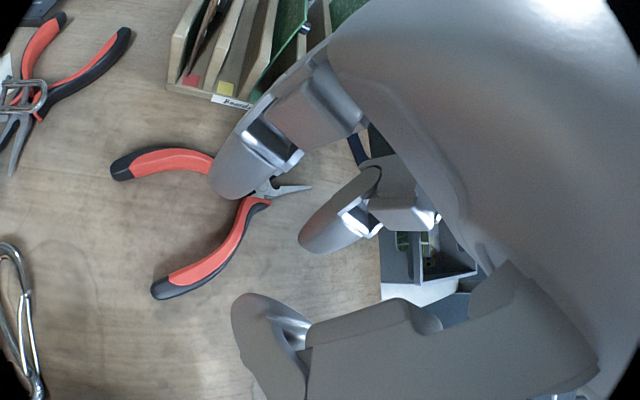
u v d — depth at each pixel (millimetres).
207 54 153
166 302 115
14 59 57
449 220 57
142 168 110
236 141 81
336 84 61
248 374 129
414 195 85
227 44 113
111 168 99
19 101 62
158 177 128
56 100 85
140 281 109
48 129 84
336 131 64
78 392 62
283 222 172
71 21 88
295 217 179
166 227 125
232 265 144
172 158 121
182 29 98
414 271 347
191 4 103
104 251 100
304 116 63
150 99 131
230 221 150
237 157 83
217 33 161
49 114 84
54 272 77
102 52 97
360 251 209
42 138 81
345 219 110
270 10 140
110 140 111
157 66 136
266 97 73
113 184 110
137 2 126
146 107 128
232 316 68
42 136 81
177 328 114
